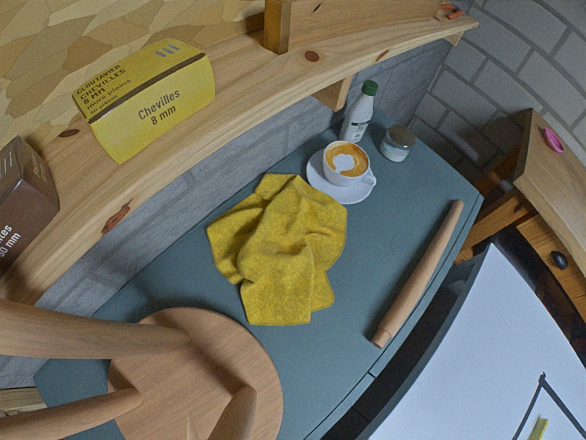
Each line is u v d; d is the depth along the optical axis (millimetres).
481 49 787
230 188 480
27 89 100
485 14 653
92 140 147
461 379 428
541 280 1003
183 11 157
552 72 581
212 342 351
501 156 1050
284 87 182
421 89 1067
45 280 111
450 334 472
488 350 457
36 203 101
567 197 529
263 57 201
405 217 516
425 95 1191
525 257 988
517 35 608
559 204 505
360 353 393
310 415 343
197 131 155
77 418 152
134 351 186
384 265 466
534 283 926
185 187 373
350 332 408
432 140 1349
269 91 178
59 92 125
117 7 114
